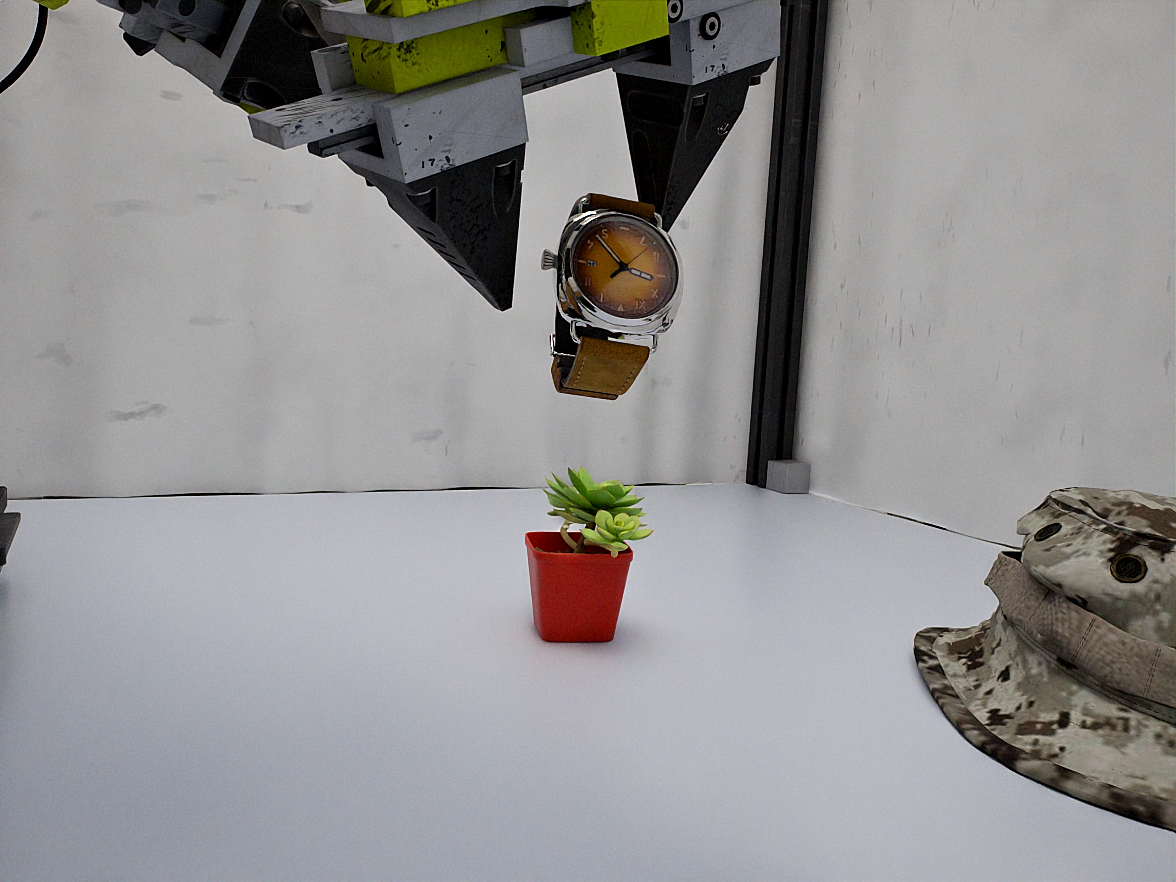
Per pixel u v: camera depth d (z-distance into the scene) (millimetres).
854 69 1131
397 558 754
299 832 348
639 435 1177
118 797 366
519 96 279
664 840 357
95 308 908
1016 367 928
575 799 384
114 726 427
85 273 903
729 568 781
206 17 301
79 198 895
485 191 291
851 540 919
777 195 1191
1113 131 847
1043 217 902
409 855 337
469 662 532
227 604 613
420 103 261
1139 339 814
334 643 551
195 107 925
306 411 1003
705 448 1227
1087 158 867
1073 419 885
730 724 467
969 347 980
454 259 312
